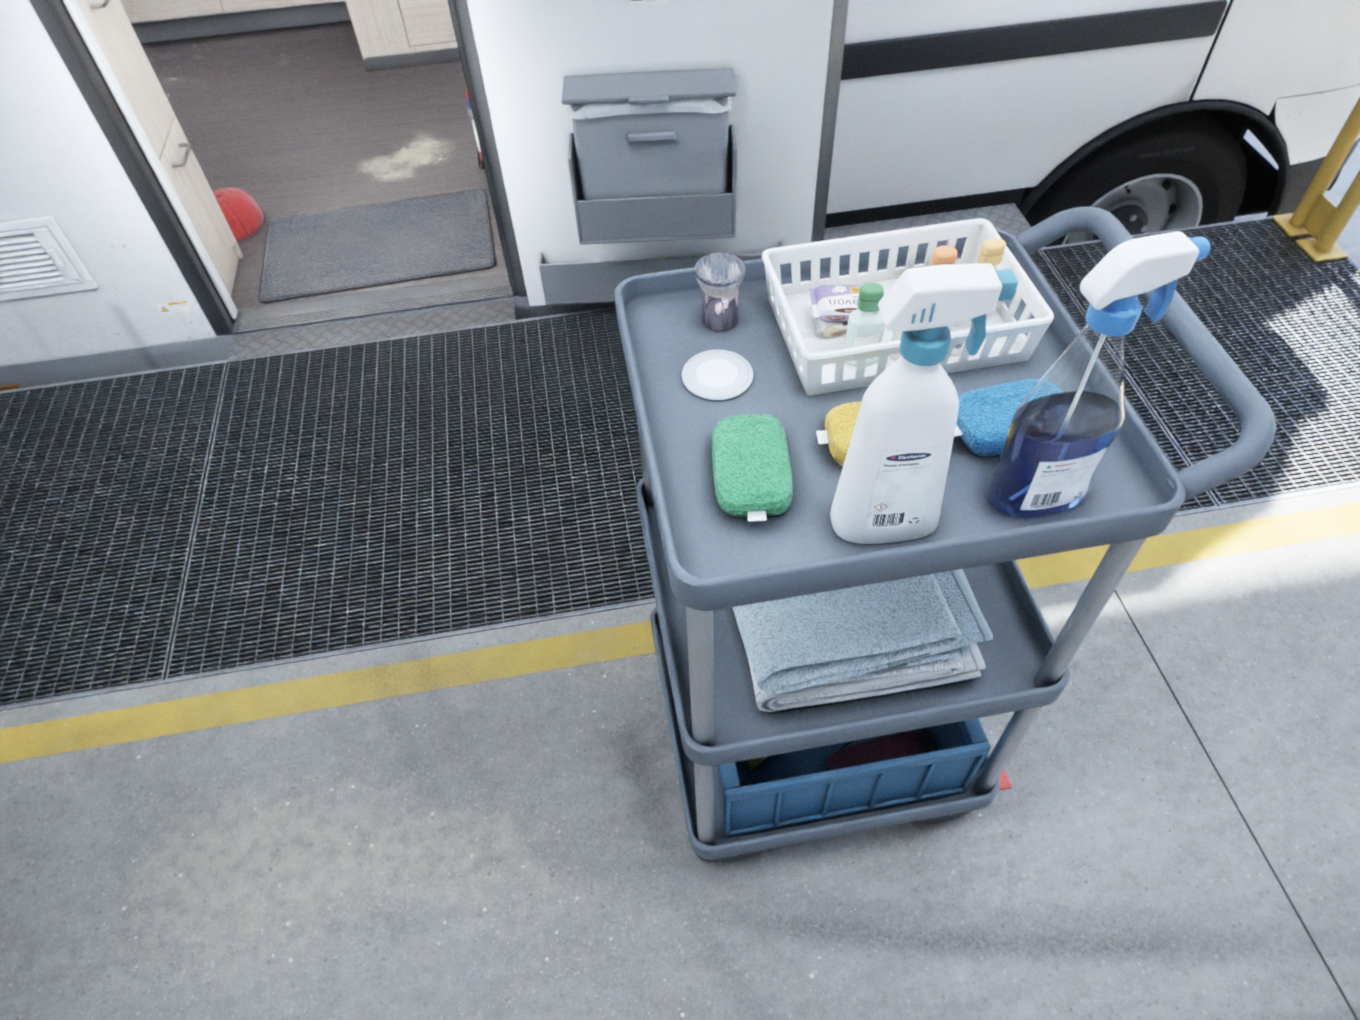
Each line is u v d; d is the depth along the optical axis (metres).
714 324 0.981
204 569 1.861
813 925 1.398
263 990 1.366
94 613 1.803
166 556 1.878
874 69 2.196
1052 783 1.523
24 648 1.763
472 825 1.511
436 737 1.610
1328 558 1.783
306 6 3.341
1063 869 1.437
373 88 3.077
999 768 1.254
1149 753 1.550
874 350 0.879
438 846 1.491
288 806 1.541
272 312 2.349
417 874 1.464
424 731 1.618
